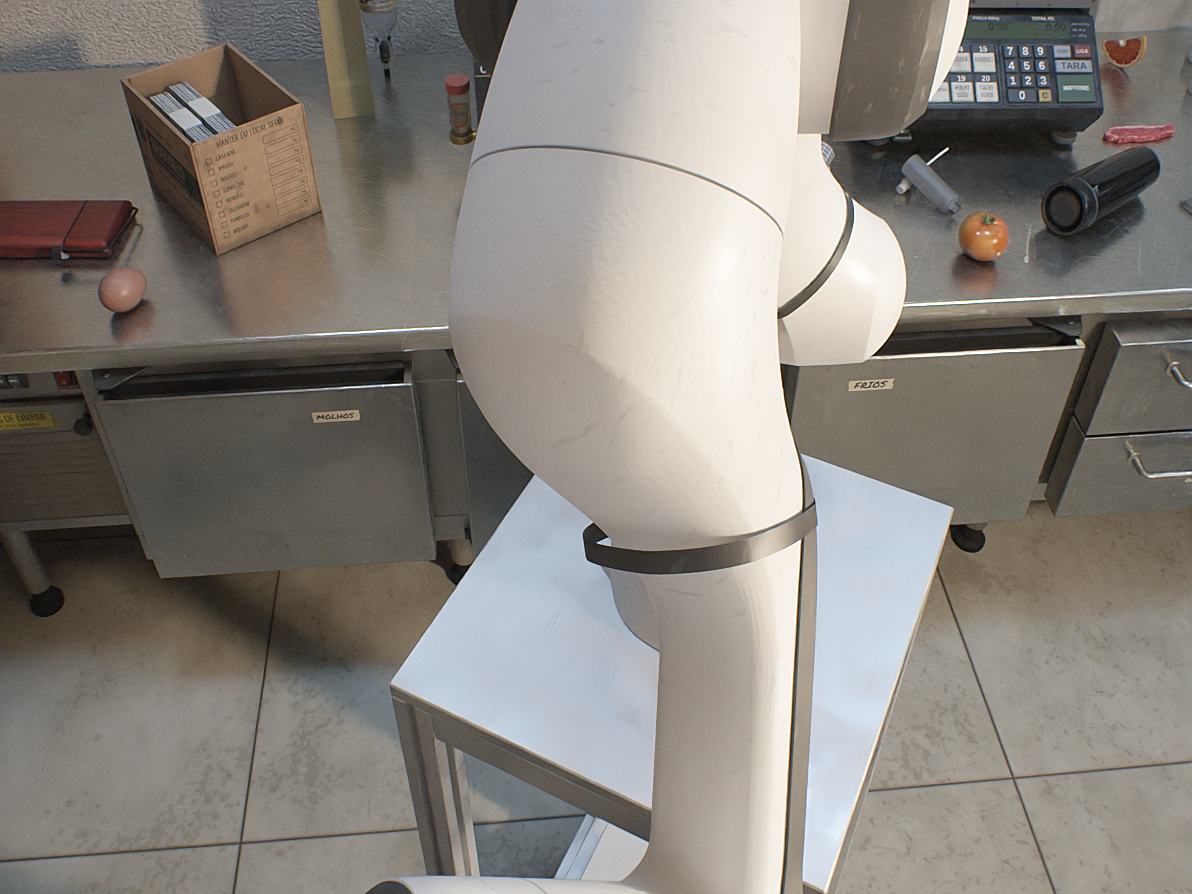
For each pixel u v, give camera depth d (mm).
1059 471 1954
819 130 475
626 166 332
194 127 1746
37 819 1879
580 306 331
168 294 1710
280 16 2284
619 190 332
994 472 1893
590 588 1028
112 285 1637
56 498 1922
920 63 434
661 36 339
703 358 342
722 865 390
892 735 1997
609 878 1554
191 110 1793
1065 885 1808
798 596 395
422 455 1759
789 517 384
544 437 355
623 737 922
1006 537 2316
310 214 1854
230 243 1781
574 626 998
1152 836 1866
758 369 360
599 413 339
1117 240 1822
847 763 906
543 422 350
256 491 1771
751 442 363
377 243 1803
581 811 1895
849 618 1006
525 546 1062
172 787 1921
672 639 416
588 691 952
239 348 1646
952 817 1890
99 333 1646
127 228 1831
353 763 1955
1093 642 2136
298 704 2036
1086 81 1938
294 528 1832
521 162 343
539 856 1841
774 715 388
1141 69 2232
